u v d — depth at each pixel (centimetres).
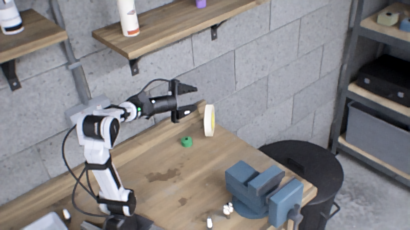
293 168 198.5
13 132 124.3
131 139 154.7
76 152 143.5
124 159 156.4
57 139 135.9
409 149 235.9
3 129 121.7
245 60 182.4
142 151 161.0
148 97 128.3
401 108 229.3
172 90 134.0
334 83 250.1
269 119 218.9
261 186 121.5
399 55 260.4
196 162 155.8
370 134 253.1
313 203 182.4
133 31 120.4
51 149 136.1
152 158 159.1
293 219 121.5
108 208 119.9
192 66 162.0
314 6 198.7
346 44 237.6
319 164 200.2
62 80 127.2
